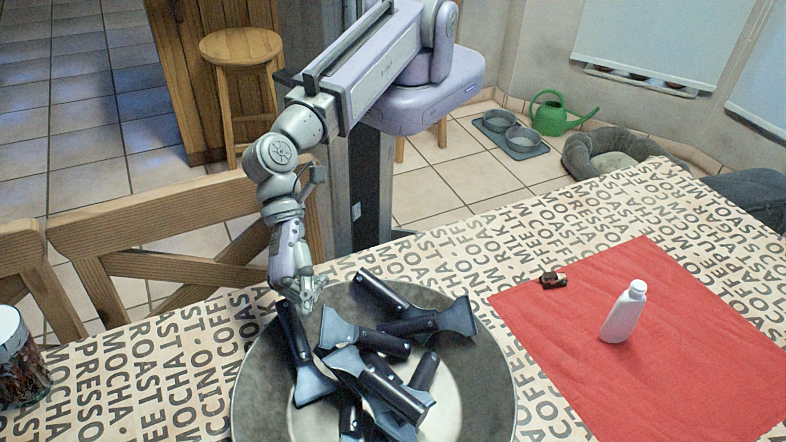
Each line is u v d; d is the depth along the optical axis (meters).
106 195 2.321
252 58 1.927
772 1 2.095
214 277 1.046
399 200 2.364
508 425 0.709
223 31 2.097
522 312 0.923
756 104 2.262
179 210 0.925
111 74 3.186
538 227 1.096
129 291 1.915
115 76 3.164
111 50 3.434
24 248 0.848
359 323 0.880
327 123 0.825
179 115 2.321
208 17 2.124
